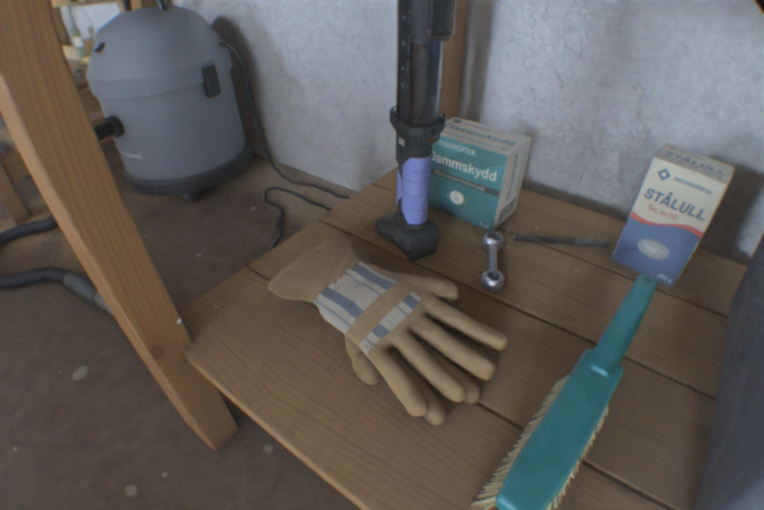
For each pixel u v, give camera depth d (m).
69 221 0.276
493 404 0.359
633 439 0.324
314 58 0.895
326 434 0.341
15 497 0.455
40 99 0.229
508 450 0.325
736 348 0.345
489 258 0.500
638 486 0.293
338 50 0.843
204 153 0.945
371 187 0.668
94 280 0.354
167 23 0.788
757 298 0.333
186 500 0.474
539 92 0.641
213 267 0.825
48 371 0.623
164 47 0.786
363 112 0.895
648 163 0.592
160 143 0.885
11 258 0.869
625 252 0.491
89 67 0.813
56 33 0.220
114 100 0.820
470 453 0.325
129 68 0.773
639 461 0.309
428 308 0.401
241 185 1.092
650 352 0.394
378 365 0.361
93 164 0.274
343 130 0.963
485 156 0.506
